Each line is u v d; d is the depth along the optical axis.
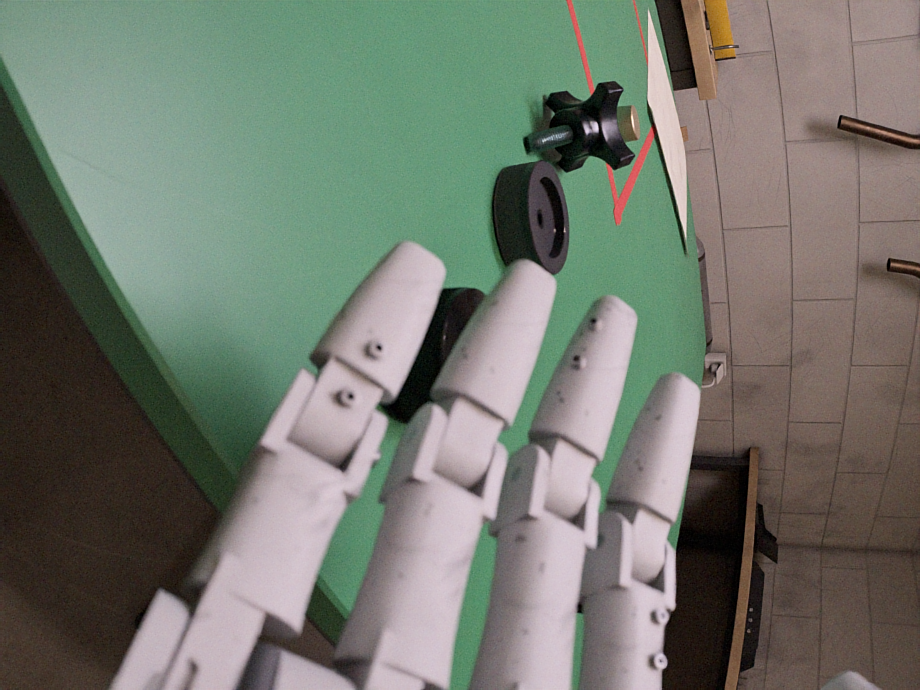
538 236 0.221
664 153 0.630
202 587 0.053
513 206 0.216
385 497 0.080
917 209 1.219
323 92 0.136
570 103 0.267
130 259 0.092
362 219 0.151
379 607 0.062
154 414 0.114
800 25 1.115
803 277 1.488
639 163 0.489
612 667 0.076
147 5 0.090
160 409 0.111
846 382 1.602
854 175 1.260
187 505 0.922
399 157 0.166
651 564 0.092
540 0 0.280
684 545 2.280
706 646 1.887
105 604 0.762
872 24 1.032
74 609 0.713
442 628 0.063
